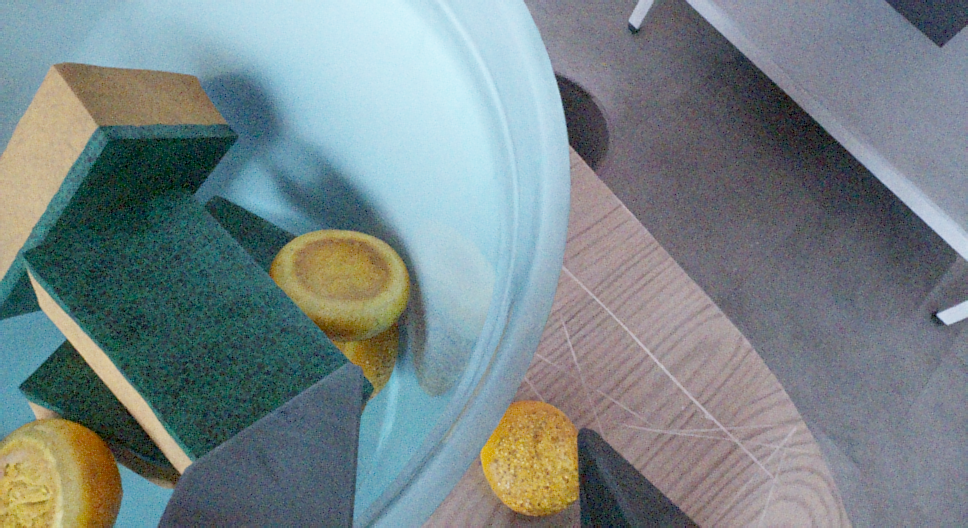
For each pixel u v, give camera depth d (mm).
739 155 1682
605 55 1725
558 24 1733
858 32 1650
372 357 365
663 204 1548
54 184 296
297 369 289
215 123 337
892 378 1484
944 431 1454
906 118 1543
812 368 1443
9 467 280
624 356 489
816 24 1621
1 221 317
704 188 1602
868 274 1607
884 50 1643
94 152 282
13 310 344
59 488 266
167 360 272
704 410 484
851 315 1537
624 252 532
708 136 1685
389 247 365
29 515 268
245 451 102
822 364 1454
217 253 310
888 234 1686
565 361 476
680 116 1692
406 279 353
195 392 268
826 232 1636
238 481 95
